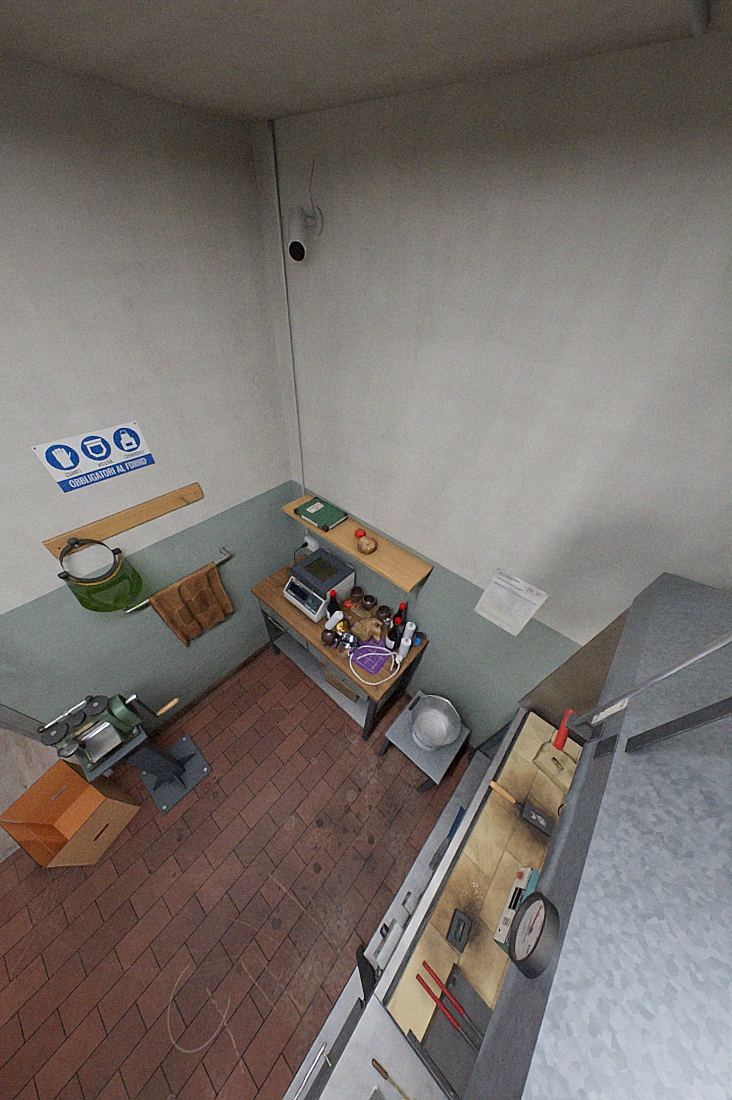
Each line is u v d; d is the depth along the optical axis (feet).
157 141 2.843
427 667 6.638
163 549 4.973
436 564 4.818
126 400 3.647
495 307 2.686
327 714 7.755
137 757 5.317
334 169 2.936
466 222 2.522
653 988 1.084
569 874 1.493
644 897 1.268
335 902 5.551
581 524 3.146
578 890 1.381
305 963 5.068
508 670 5.008
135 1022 4.622
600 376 2.479
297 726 7.534
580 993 1.151
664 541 2.769
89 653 4.953
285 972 4.997
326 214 3.192
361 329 3.600
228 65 2.132
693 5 1.288
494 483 3.521
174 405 4.041
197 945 5.148
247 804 6.456
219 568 6.056
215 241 3.503
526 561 3.771
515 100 2.050
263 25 1.709
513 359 2.796
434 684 6.823
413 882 5.206
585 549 3.248
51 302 2.869
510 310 2.630
